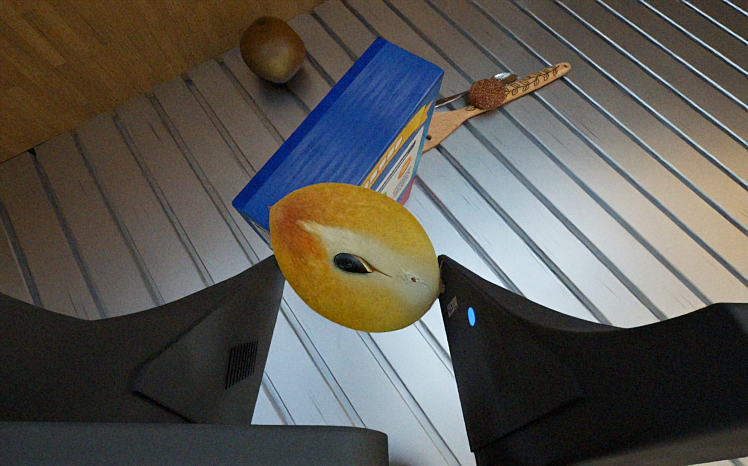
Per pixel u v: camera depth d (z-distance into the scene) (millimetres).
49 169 457
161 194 457
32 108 433
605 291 399
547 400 66
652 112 494
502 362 85
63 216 446
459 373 120
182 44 484
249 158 463
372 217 130
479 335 100
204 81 510
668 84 509
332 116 231
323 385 364
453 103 496
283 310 403
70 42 404
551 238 422
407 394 372
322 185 129
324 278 133
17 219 432
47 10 370
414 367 370
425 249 131
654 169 457
